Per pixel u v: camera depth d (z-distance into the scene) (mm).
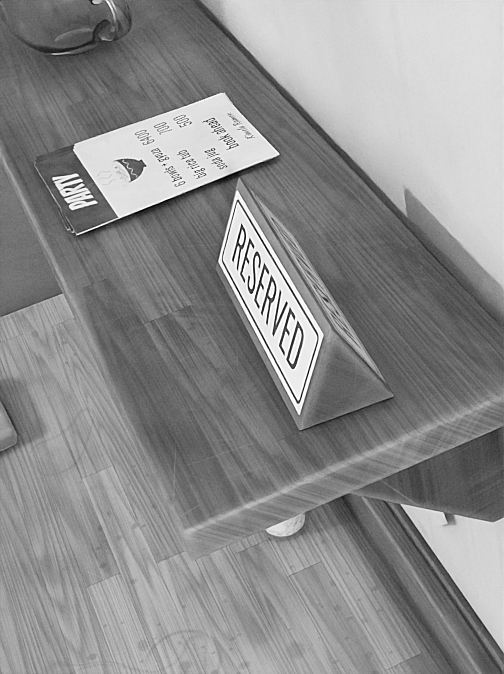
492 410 715
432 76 746
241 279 812
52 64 1140
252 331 791
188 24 1153
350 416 722
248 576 1190
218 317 814
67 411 1418
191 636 1148
